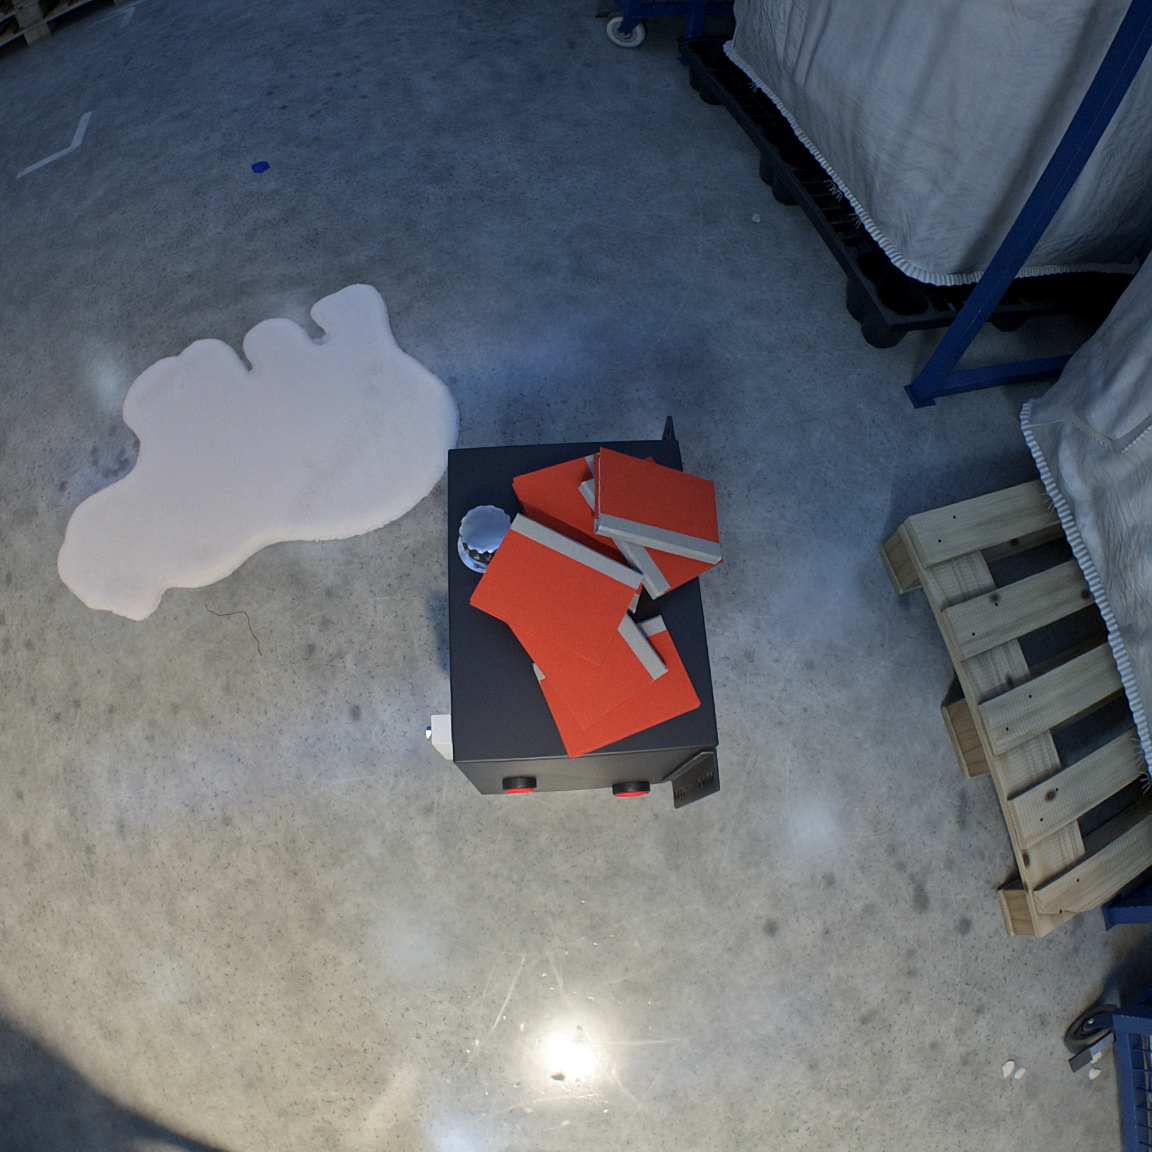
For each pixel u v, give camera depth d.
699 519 0.913
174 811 1.165
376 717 1.246
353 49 2.024
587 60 1.985
